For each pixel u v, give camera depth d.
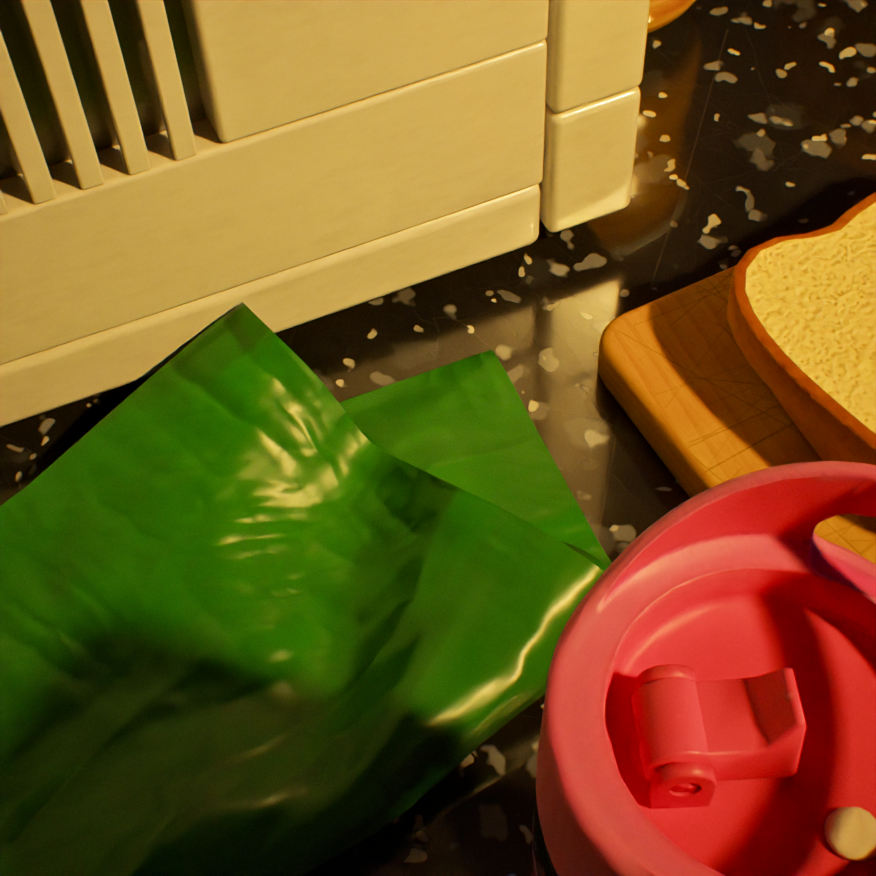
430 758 0.370
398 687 0.378
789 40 0.539
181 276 0.422
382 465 0.430
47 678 0.397
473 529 0.395
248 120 0.390
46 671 0.398
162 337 0.437
